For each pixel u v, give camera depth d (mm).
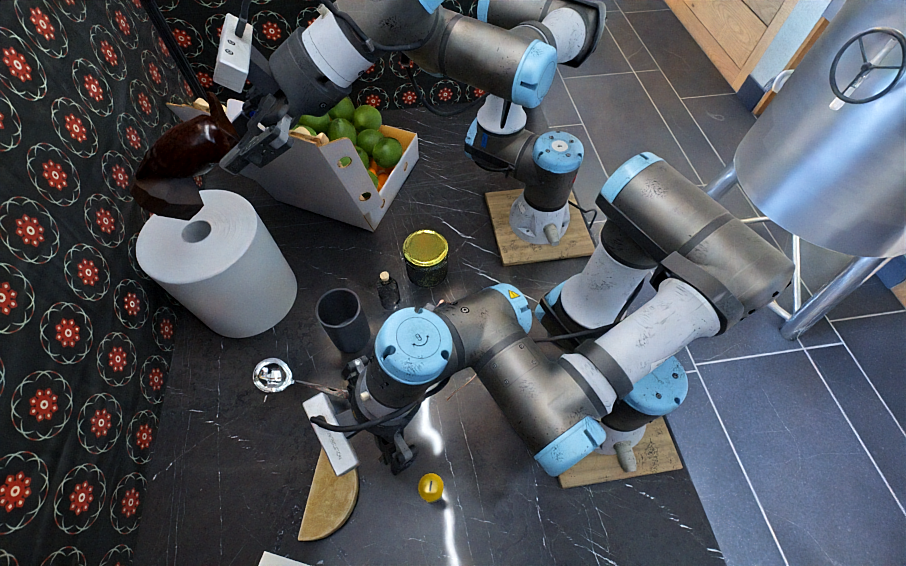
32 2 563
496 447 692
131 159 727
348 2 388
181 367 761
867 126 998
